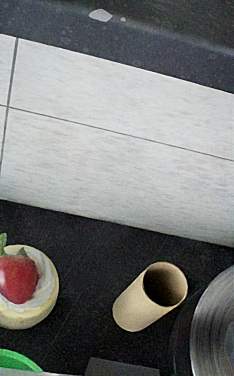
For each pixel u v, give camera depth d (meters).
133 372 0.065
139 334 0.500
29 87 0.373
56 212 0.541
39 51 0.338
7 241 0.511
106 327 0.495
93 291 0.510
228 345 0.117
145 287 0.497
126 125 0.402
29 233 0.522
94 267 0.522
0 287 0.428
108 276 0.522
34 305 0.443
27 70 0.357
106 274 0.522
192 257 0.557
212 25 0.160
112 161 0.450
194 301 0.488
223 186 0.467
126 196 0.504
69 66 0.349
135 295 0.436
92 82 0.361
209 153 0.423
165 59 0.163
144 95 0.368
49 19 0.153
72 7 0.149
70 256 0.521
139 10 0.154
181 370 0.458
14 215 0.527
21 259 0.439
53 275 0.468
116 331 0.496
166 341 0.504
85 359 0.475
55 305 0.493
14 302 0.428
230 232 0.551
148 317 0.448
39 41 0.162
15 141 0.439
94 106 0.385
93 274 0.518
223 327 0.451
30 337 0.472
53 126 0.413
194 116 0.382
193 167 0.445
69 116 0.399
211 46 0.156
